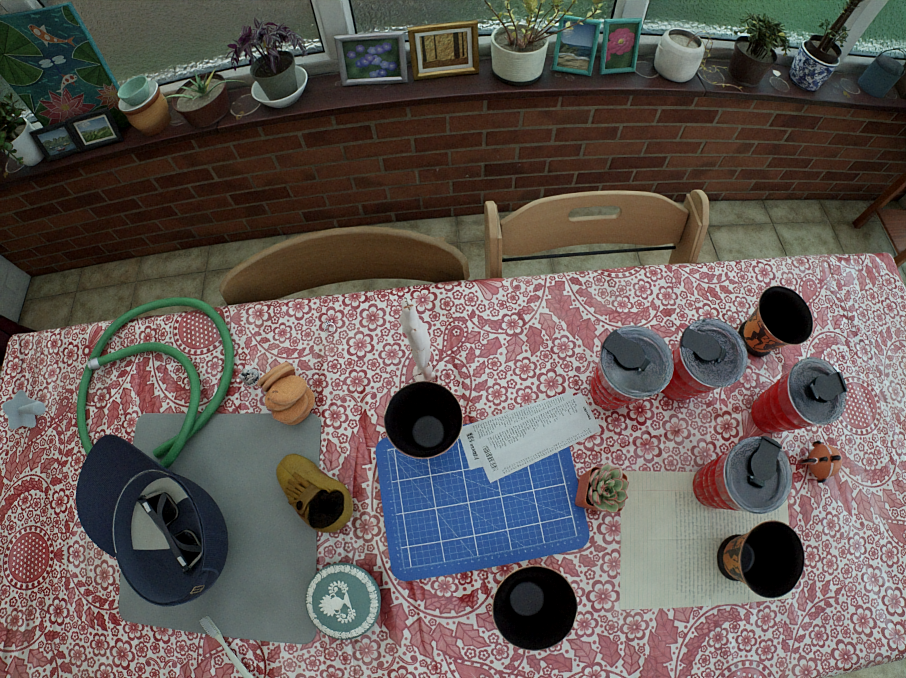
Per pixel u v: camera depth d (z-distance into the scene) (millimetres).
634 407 754
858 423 726
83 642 602
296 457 705
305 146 1406
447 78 1277
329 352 803
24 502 692
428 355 645
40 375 792
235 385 781
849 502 672
